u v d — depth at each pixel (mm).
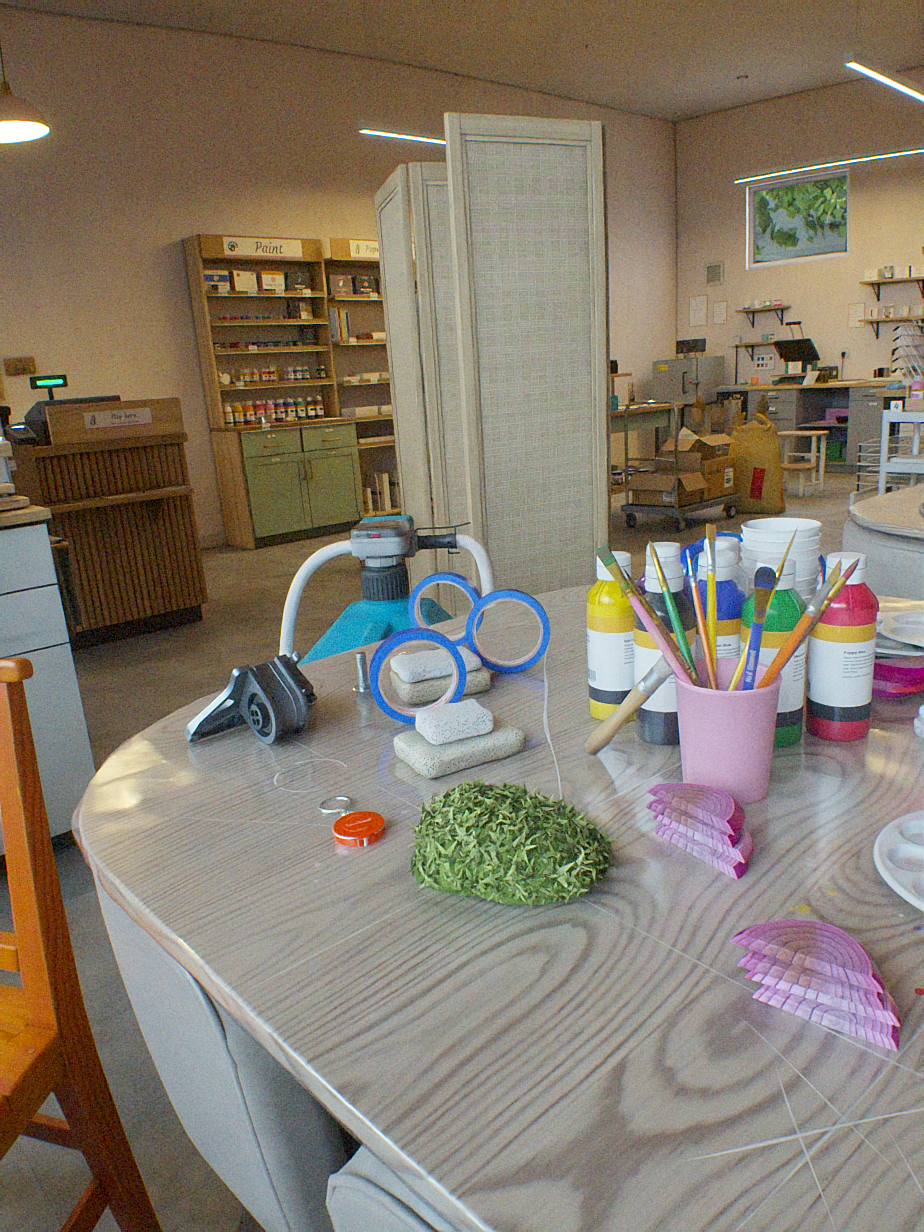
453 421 2775
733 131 8601
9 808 904
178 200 5876
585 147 2237
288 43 6154
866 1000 429
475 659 937
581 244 2295
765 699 644
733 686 696
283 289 6281
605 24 6180
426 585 1096
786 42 6588
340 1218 458
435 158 7186
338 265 6731
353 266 6847
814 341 8531
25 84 5082
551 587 2502
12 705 888
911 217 7552
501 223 2192
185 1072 675
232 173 6089
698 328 9446
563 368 2356
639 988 482
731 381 9298
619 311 8988
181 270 5978
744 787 665
